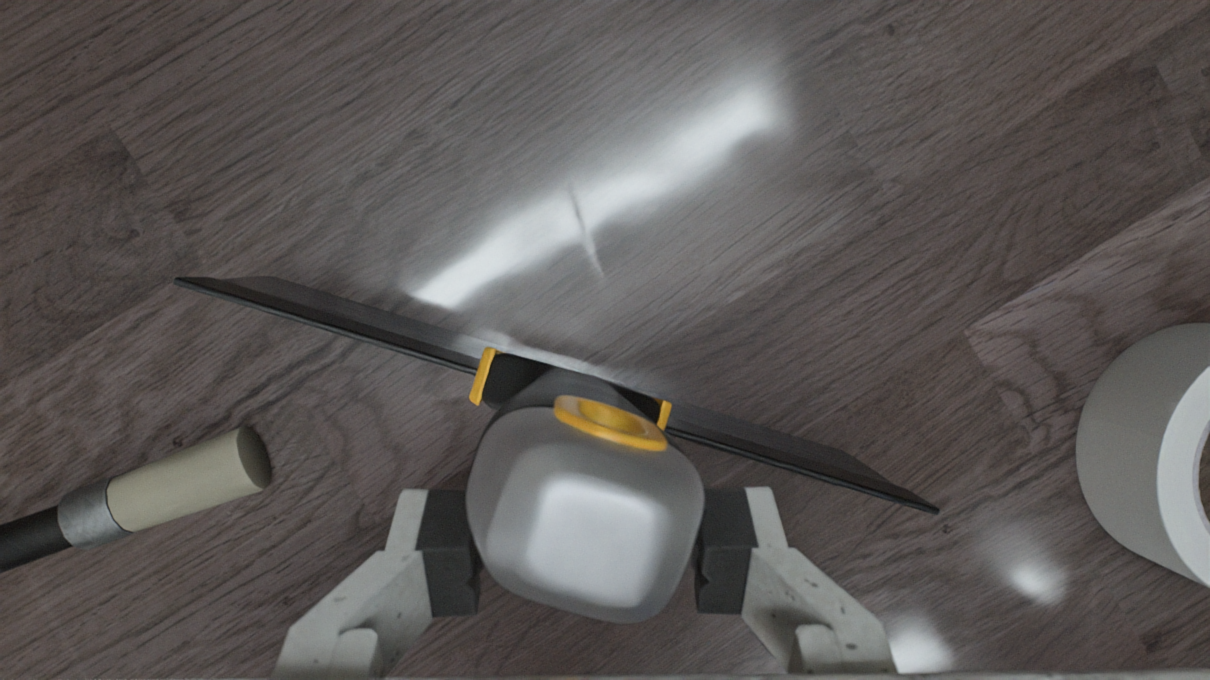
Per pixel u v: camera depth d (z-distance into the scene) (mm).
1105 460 346
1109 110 355
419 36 335
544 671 360
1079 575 371
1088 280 360
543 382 181
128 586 346
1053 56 351
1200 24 354
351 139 337
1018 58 351
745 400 356
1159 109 356
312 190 338
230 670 352
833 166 350
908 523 364
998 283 358
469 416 349
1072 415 365
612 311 349
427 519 147
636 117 343
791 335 354
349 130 337
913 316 357
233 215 337
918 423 361
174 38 330
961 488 365
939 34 348
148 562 346
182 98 332
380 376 346
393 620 138
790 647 140
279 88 334
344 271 341
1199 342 333
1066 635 373
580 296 348
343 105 336
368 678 119
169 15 329
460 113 339
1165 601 375
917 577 367
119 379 339
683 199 347
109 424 341
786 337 354
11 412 338
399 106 337
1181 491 317
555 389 161
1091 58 352
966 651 371
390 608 137
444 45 336
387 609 136
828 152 349
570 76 340
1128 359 356
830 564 364
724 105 345
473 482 131
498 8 336
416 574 141
